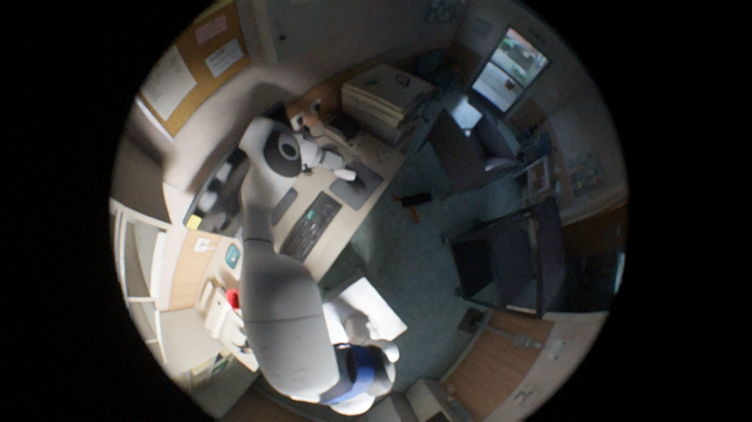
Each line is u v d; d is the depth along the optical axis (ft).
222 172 1.163
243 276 0.448
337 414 2.704
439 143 4.487
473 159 3.416
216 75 0.685
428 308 4.508
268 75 1.330
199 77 0.506
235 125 1.443
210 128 1.102
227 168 1.204
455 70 7.204
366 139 2.944
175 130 0.611
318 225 2.404
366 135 2.971
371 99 2.431
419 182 5.608
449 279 4.823
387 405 2.700
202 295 1.749
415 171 5.708
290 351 0.332
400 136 3.170
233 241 2.181
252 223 0.833
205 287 1.821
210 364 0.946
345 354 0.563
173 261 1.096
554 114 4.010
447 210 5.455
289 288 0.465
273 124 0.864
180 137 0.740
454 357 3.978
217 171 1.090
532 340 1.647
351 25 1.488
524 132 6.684
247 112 1.485
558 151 3.807
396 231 5.068
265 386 2.744
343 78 2.591
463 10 2.467
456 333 4.291
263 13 0.389
